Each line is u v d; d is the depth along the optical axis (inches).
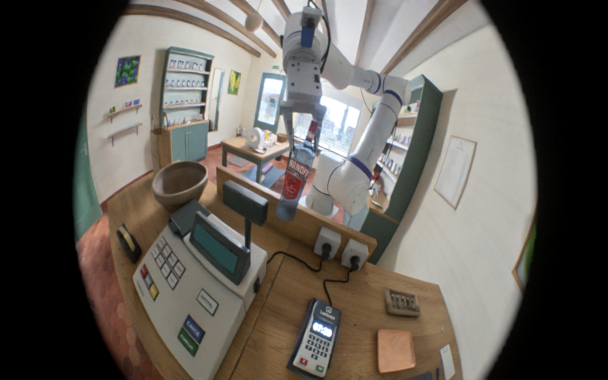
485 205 10.39
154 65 31.26
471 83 11.35
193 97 81.74
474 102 12.10
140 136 41.56
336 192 26.66
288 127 8.80
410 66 52.56
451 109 23.82
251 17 32.17
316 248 19.29
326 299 15.23
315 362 8.07
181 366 3.65
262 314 11.71
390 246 53.11
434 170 33.70
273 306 12.83
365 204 59.47
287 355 9.09
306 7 5.36
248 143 70.20
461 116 19.11
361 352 10.06
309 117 146.83
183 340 4.92
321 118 9.18
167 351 3.64
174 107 65.98
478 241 11.05
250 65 136.06
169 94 56.17
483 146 11.09
